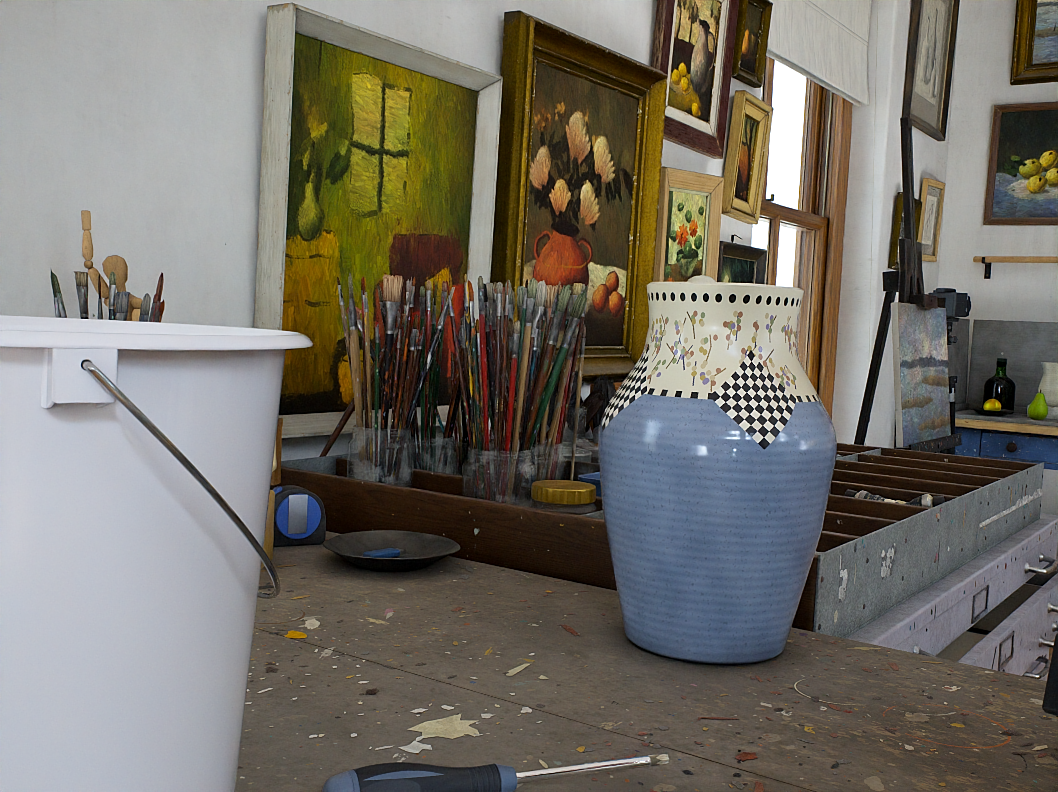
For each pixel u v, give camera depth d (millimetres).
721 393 871
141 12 1452
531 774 630
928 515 1354
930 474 1786
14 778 396
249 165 1615
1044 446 3919
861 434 3440
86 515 396
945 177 4637
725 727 767
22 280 1345
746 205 2993
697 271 2791
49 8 1348
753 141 2996
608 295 2422
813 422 886
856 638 1133
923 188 4320
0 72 1304
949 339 3882
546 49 2123
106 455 397
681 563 880
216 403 434
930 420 3366
